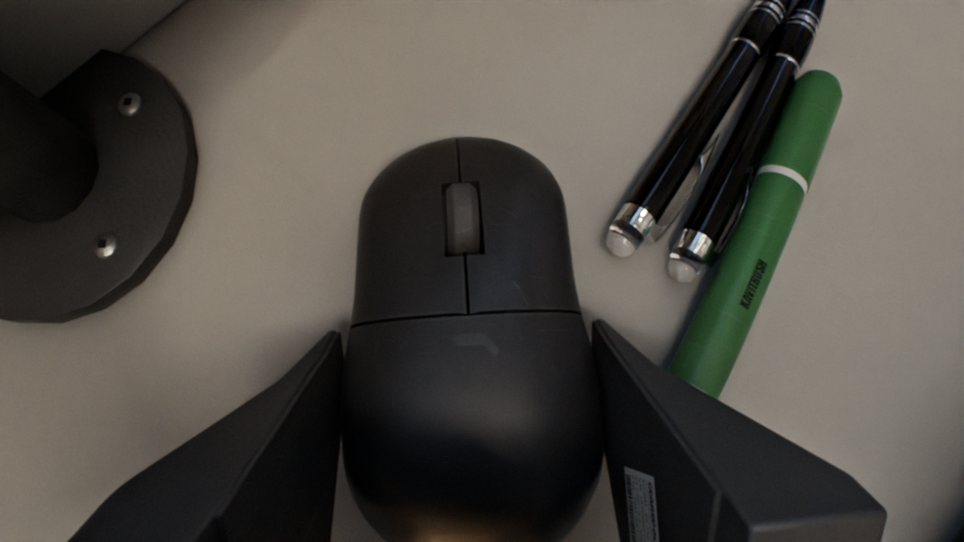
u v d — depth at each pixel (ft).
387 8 0.609
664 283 0.549
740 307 0.492
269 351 0.516
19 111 0.414
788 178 0.525
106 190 0.518
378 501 0.399
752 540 0.224
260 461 0.293
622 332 0.535
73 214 0.511
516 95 0.590
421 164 0.484
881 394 0.531
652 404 0.330
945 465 0.517
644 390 0.348
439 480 0.386
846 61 0.626
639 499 0.352
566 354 0.407
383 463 0.395
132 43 0.587
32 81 0.519
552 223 0.452
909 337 0.547
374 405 0.402
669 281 0.549
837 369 0.536
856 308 0.552
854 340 0.544
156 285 0.525
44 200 0.475
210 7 0.602
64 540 0.465
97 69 0.549
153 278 0.526
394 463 0.392
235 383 0.507
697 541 0.268
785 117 0.558
